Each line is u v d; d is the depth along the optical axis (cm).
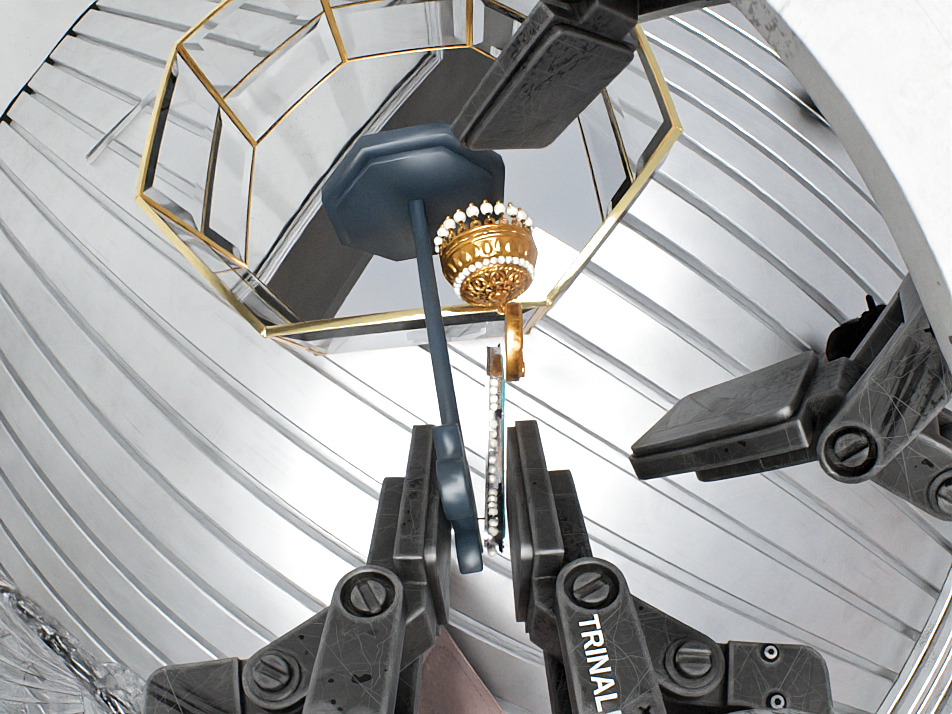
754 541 24.8
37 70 33.5
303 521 25.7
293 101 27.8
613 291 27.3
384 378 25.6
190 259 18.7
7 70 27.9
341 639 5.6
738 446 6.4
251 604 23.7
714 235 26.5
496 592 23.8
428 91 27.6
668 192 26.9
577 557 7.4
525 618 8.1
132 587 23.8
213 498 24.7
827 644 23.1
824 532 23.5
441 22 28.6
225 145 27.5
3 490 24.7
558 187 26.5
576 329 25.8
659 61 28.5
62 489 24.8
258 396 25.6
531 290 25.6
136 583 24.3
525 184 26.5
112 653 23.4
